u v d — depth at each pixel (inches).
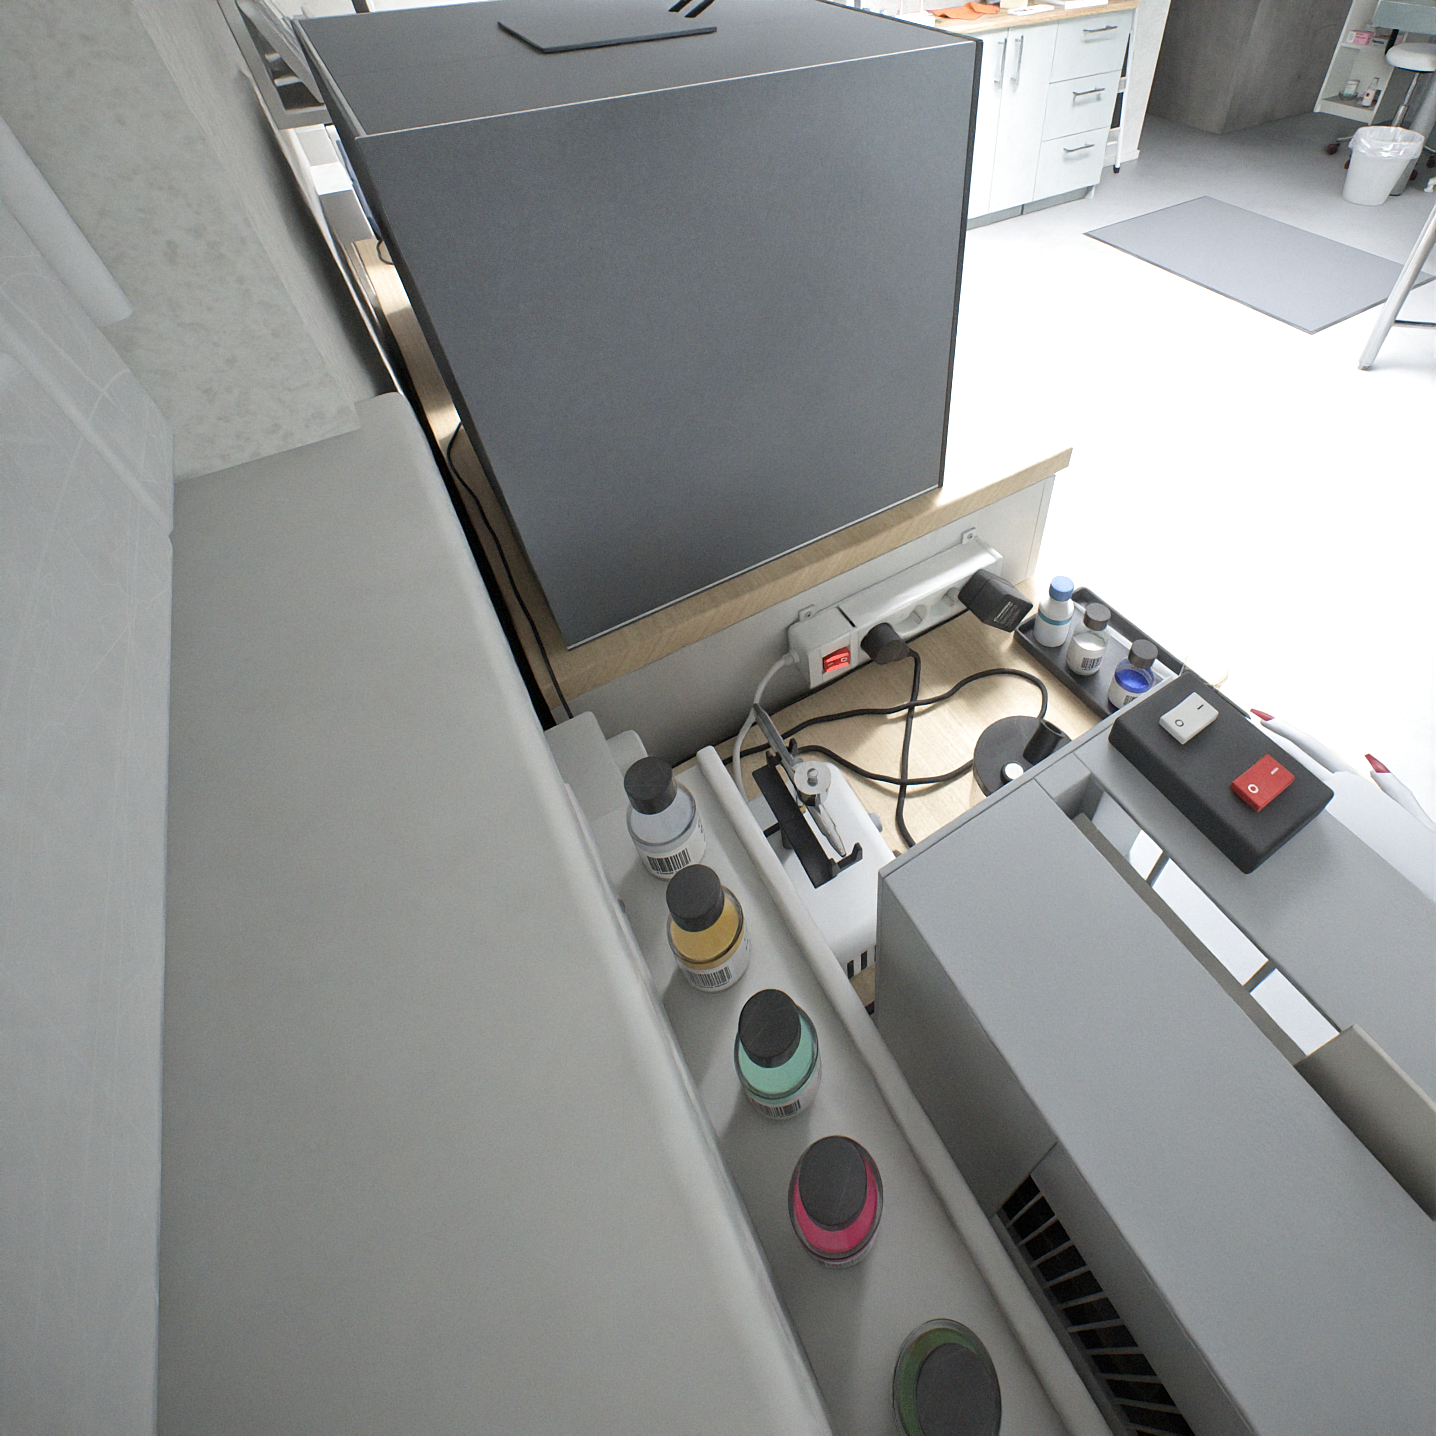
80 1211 3.65
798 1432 4.63
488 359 18.51
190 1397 4.71
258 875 7.07
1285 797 14.64
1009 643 33.60
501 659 8.97
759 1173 13.20
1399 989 13.00
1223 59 180.73
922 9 127.62
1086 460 92.30
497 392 19.10
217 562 10.13
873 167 21.32
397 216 15.82
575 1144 5.61
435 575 9.91
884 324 24.85
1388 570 78.34
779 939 15.98
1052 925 13.79
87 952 4.40
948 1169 12.83
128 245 9.60
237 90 17.60
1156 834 15.02
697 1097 12.90
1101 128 146.12
